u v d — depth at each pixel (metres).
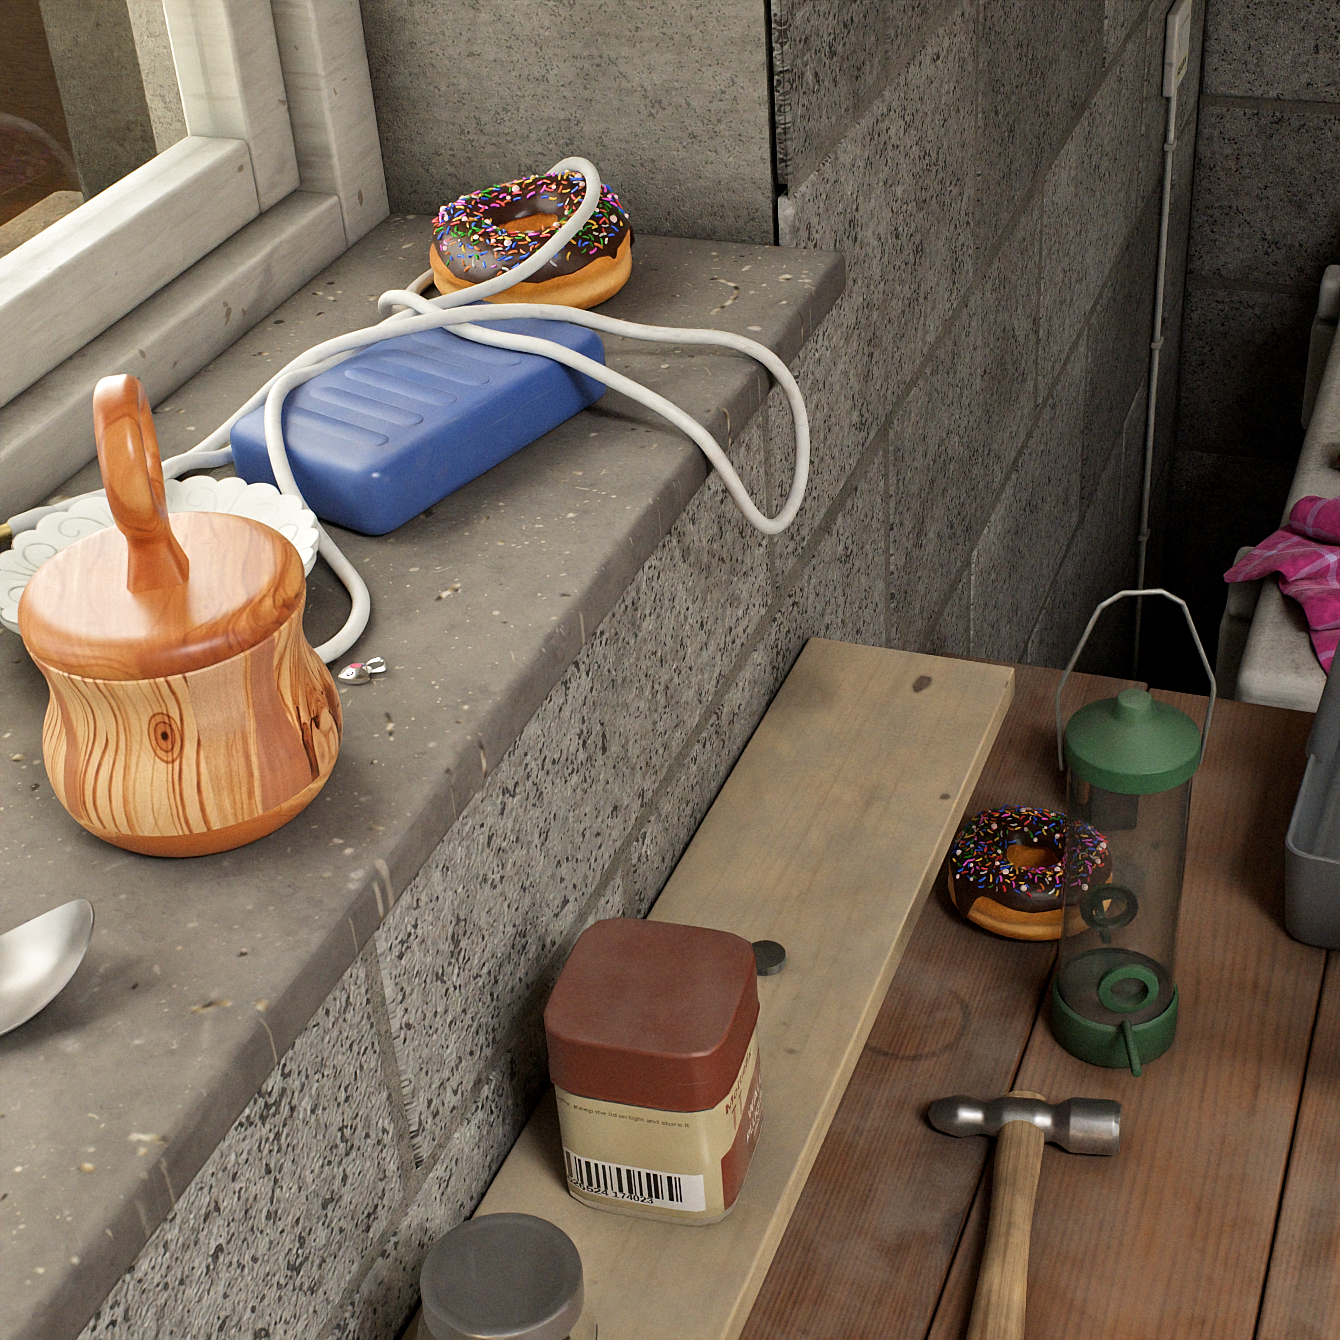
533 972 0.936
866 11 1.191
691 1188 0.879
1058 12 1.672
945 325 1.481
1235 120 2.466
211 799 0.696
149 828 0.700
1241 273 2.563
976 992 1.282
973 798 1.440
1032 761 1.470
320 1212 0.775
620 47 1.102
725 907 1.063
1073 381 1.980
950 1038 1.251
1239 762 1.454
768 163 1.107
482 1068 0.898
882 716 1.190
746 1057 0.885
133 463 0.654
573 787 0.949
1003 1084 1.218
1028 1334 1.073
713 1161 0.872
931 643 1.586
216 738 0.693
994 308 1.615
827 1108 0.951
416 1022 0.830
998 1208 1.116
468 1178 0.905
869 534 1.369
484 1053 0.898
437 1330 0.755
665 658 1.038
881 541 1.401
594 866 0.988
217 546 0.717
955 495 1.584
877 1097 1.216
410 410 0.916
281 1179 0.743
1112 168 2.003
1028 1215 1.113
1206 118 2.477
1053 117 1.714
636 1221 0.898
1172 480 2.746
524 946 0.922
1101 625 2.382
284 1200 0.748
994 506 1.731
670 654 1.044
